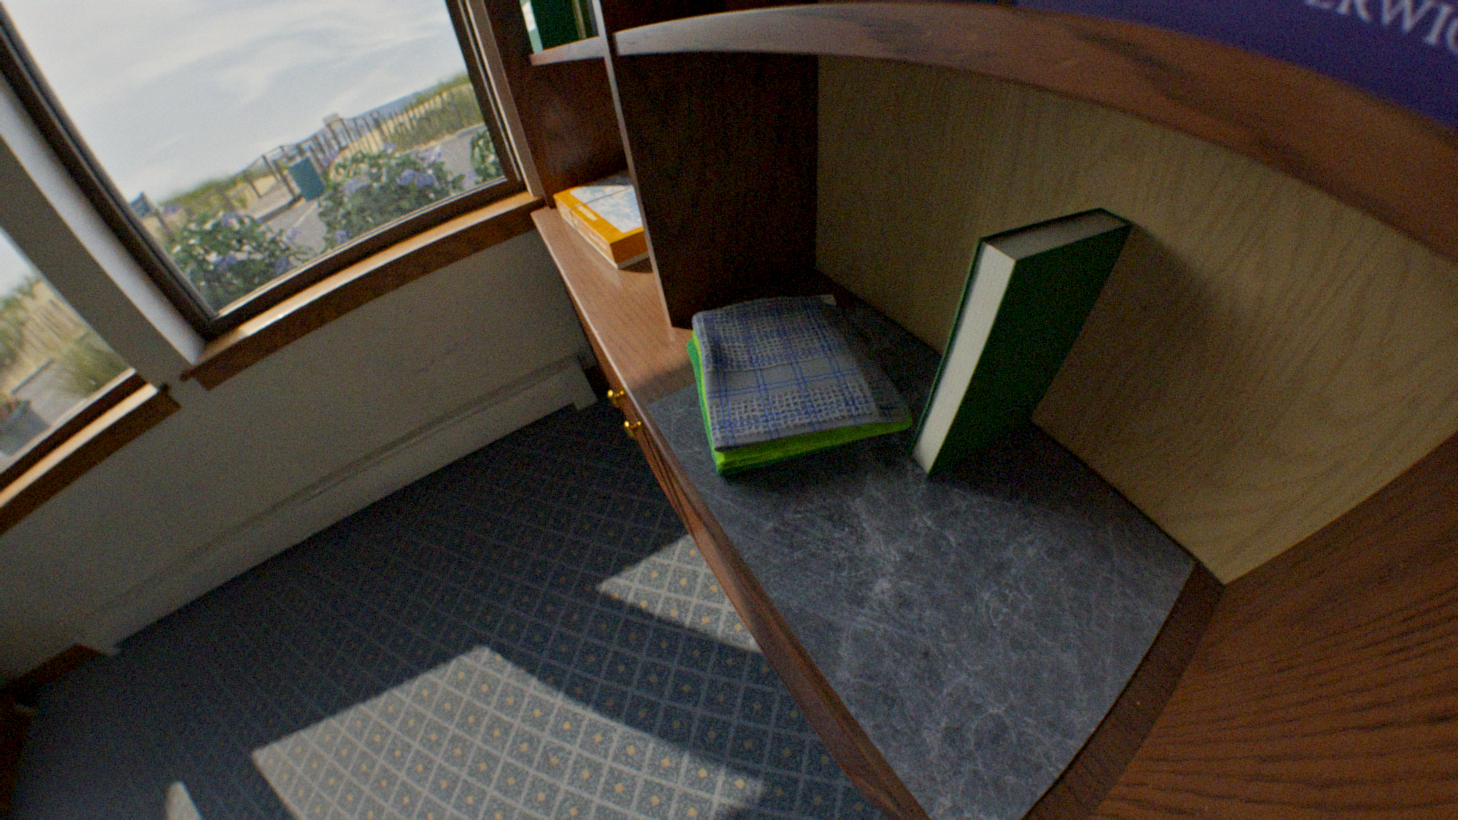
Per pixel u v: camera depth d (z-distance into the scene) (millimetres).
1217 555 266
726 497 390
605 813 647
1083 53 79
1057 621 277
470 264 1016
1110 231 240
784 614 311
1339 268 141
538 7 548
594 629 928
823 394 414
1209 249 211
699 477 408
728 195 502
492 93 878
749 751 730
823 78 454
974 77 306
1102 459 356
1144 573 287
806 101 473
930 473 378
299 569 1023
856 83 418
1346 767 66
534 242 1085
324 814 565
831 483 391
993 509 353
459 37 756
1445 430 101
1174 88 65
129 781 454
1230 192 184
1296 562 187
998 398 333
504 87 812
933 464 365
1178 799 133
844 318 526
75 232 380
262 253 1913
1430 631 65
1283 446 200
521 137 904
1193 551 288
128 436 606
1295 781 83
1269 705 128
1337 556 150
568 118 870
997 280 236
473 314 1100
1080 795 190
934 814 202
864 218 518
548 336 1283
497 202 1031
